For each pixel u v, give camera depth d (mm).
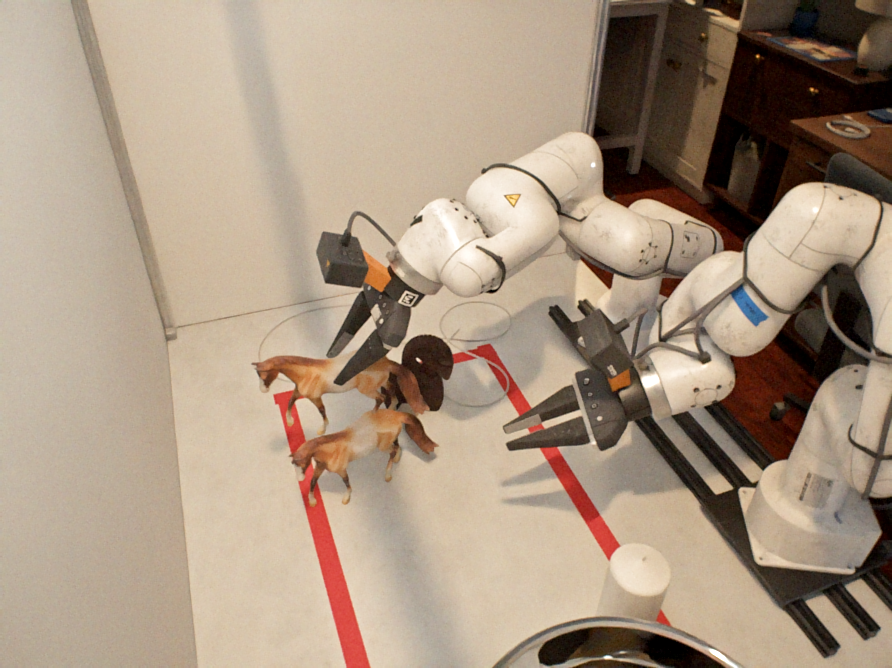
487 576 941
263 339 1332
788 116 2677
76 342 588
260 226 1302
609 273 2870
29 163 554
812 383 2349
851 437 709
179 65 1094
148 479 795
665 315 851
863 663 845
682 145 3385
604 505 1035
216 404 1197
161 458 931
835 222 662
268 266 1357
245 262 1335
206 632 873
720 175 3231
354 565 952
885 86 2391
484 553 969
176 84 1109
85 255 708
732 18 2995
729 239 3097
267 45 1122
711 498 1013
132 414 784
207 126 1164
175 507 960
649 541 986
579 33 1294
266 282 1376
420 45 1207
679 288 833
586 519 1015
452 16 1196
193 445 1122
